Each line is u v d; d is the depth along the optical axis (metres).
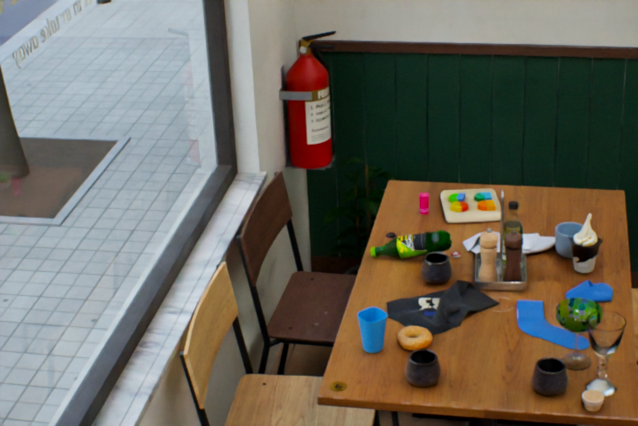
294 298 3.783
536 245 3.375
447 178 4.523
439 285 3.238
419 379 2.792
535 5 4.177
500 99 4.345
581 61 4.223
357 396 2.794
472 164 4.479
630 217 4.452
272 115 4.082
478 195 3.660
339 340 3.015
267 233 3.694
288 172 4.377
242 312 3.782
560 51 4.210
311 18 4.355
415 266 3.338
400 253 3.350
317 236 4.741
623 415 2.675
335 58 4.394
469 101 4.370
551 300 3.140
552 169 4.426
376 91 4.422
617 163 4.368
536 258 3.347
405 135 4.479
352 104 4.462
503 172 4.470
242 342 3.385
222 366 3.565
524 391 2.779
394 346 2.978
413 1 4.254
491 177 4.488
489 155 4.450
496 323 3.052
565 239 3.297
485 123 4.397
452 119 4.414
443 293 3.180
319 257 4.779
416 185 3.809
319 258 4.781
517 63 4.272
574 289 3.148
